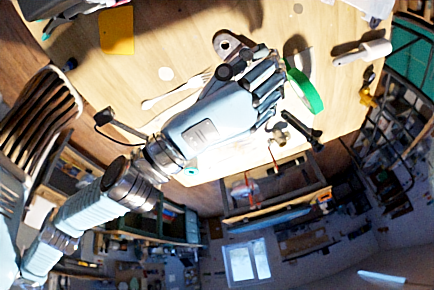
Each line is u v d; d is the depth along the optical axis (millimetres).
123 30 208
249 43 276
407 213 1412
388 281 851
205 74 311
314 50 292
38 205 792
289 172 2169
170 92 335
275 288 2680
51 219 174
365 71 329
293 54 300
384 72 1189
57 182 1241
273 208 1521
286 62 314
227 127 182
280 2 210
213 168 613
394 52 382
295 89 348
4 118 166
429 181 972
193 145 186
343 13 212
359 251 2392
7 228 116
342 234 2836
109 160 1731
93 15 165
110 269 1435
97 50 220
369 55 252
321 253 2801
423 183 1091
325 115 469
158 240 1935
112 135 1434
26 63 553
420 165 1150
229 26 245
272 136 488
